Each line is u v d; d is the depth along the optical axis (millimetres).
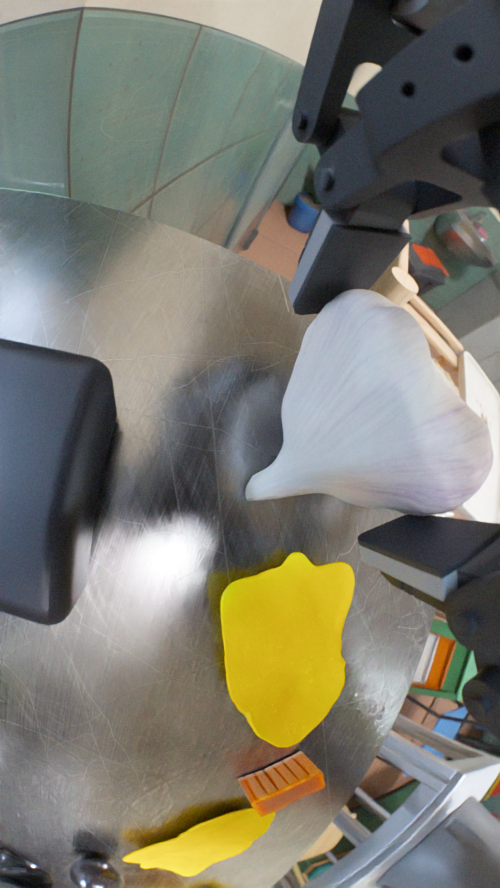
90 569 65
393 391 51
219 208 402
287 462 74
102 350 80
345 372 56
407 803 119
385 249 53
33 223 78
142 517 74
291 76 176
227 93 124
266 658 71
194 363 90
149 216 191
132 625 65
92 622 61
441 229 1269
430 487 57
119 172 110
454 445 52
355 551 95
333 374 59
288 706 69
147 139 106
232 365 95
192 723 61
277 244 1519
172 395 85
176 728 58
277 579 78
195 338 92
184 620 71
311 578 81
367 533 75
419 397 52
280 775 55
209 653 70
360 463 58
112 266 87
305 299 73
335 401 58
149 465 78
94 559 66
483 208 1059
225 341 96
